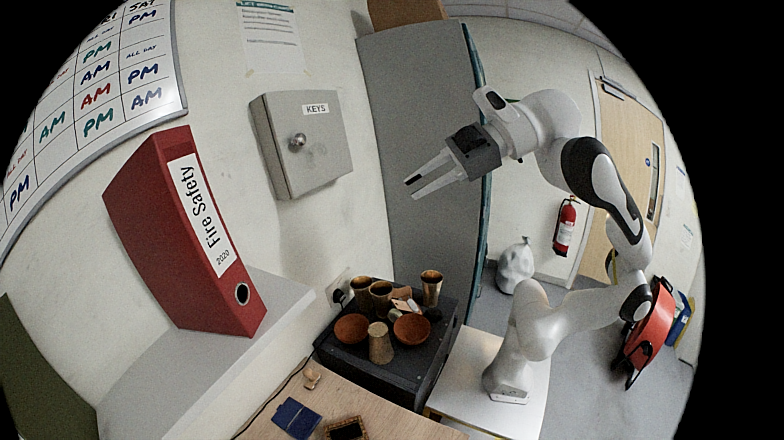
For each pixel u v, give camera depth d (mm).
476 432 783
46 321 119
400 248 1092
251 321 312
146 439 179
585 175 141
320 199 660
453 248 910
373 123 765
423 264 1064
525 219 1522
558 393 903
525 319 423
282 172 464
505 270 1607
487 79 977
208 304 279
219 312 285
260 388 634
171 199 178
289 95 384
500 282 1702
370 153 802
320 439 530
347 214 785
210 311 289
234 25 222
